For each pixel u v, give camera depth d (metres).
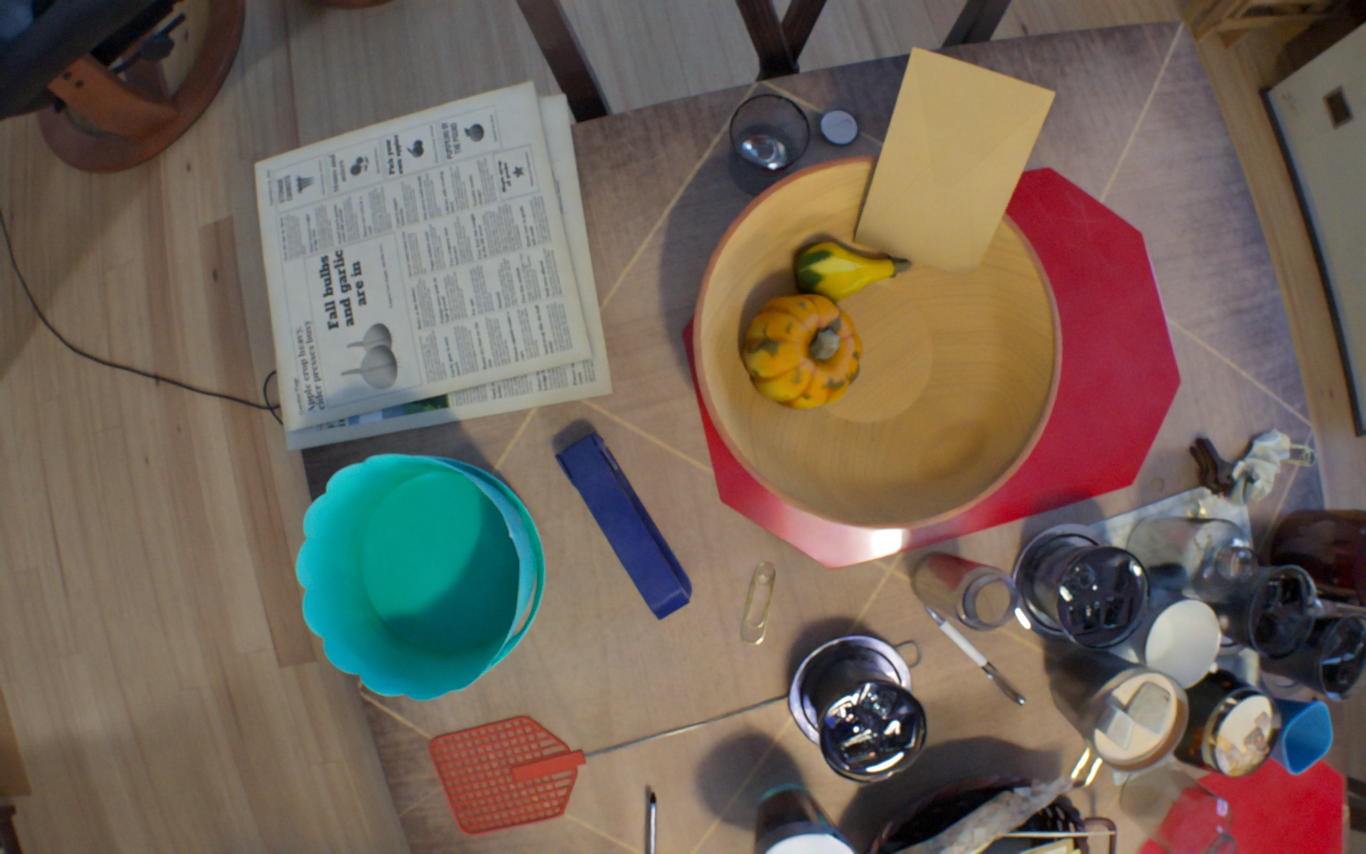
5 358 1.562
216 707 1.494
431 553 0.766
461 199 0.784
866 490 0.715
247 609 1.510
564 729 0.755
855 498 0.703
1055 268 0.781
